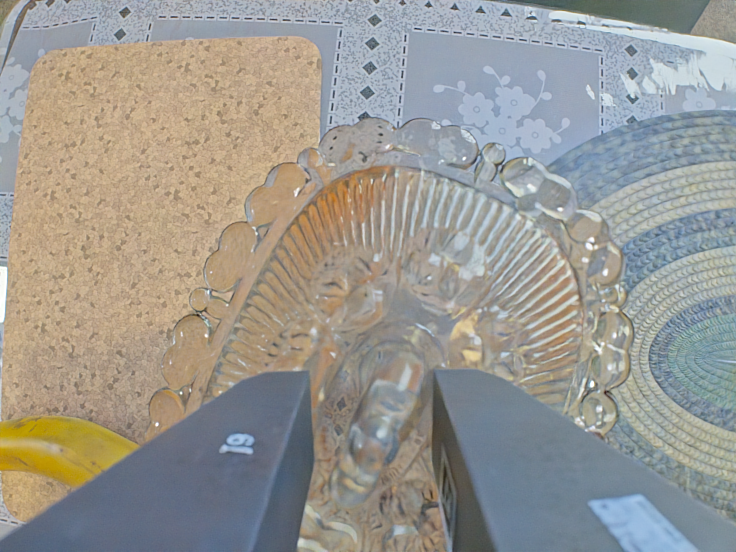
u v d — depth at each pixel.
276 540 0.063
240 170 0.245
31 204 0.246
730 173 0.241
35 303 0.241
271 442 0.073
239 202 0.243
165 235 0.243
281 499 0.068
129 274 0.242
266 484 0.062
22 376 0.238
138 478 0.063
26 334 0.240
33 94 0.251
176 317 0.239
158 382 0.237
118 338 0.239
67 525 0.052
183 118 0.248
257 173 0.244
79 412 0.236
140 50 0.251
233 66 0.249
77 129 0.248
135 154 0.246
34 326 0.240
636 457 0.231
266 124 0.246
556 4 0.372
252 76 0.249
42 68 0.252
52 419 0.212
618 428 0.232
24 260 0.243
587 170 0.243
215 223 0.243
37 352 0.239
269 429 0.077
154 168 0.246
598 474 0.062
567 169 0.243
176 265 0.242
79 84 0.250
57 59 0.252
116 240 0.243
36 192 0.246
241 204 0.243
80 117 0.249
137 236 0.243
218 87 0.249
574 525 0.052
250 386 0.095
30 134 0.249
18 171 0.247
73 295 0.241
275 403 0.087
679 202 0.241
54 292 0.242
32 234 0.244
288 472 0.074
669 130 0.244
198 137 0.247
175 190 0.245
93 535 0.051
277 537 0.064
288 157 0.245
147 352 0.238
